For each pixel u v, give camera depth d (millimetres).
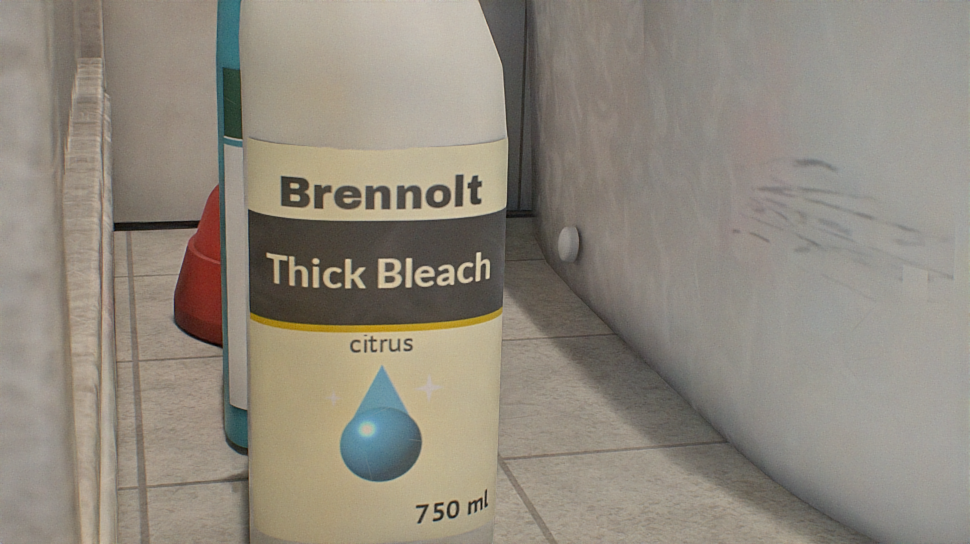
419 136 449
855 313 529
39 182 153
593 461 613
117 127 936
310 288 460
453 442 485
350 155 447
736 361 614
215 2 929
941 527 522
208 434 628
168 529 539
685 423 658
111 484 355
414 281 463
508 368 722
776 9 533
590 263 804
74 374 358
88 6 886
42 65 150
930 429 515
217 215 745
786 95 541
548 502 572
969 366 497
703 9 596
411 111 445
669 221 675
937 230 491
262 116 449
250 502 502
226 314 597
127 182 948
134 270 868
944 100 473
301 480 480
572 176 822
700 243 639
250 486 500
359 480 480
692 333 661
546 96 864
